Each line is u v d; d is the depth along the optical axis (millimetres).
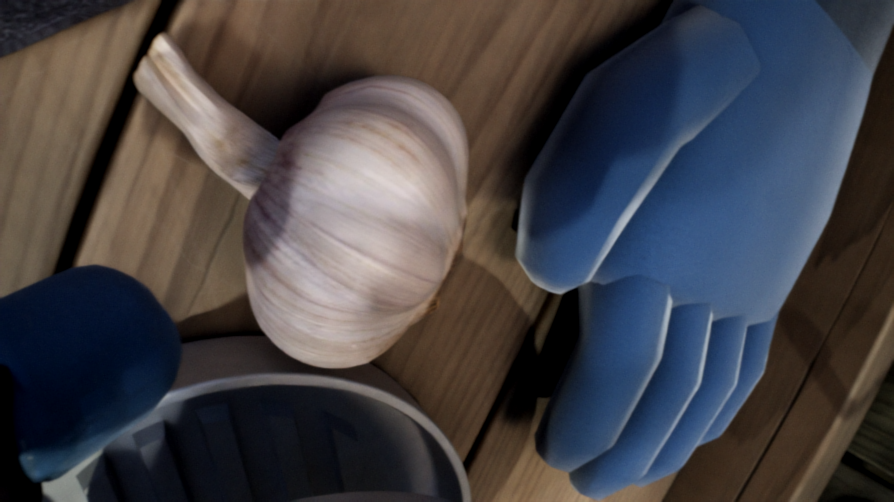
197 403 137
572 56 164
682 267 160
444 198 101
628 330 158
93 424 60
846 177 250
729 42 147
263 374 125
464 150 111
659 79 140
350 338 102
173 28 114
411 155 95
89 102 110
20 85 103
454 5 142
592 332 163
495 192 166
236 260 136
